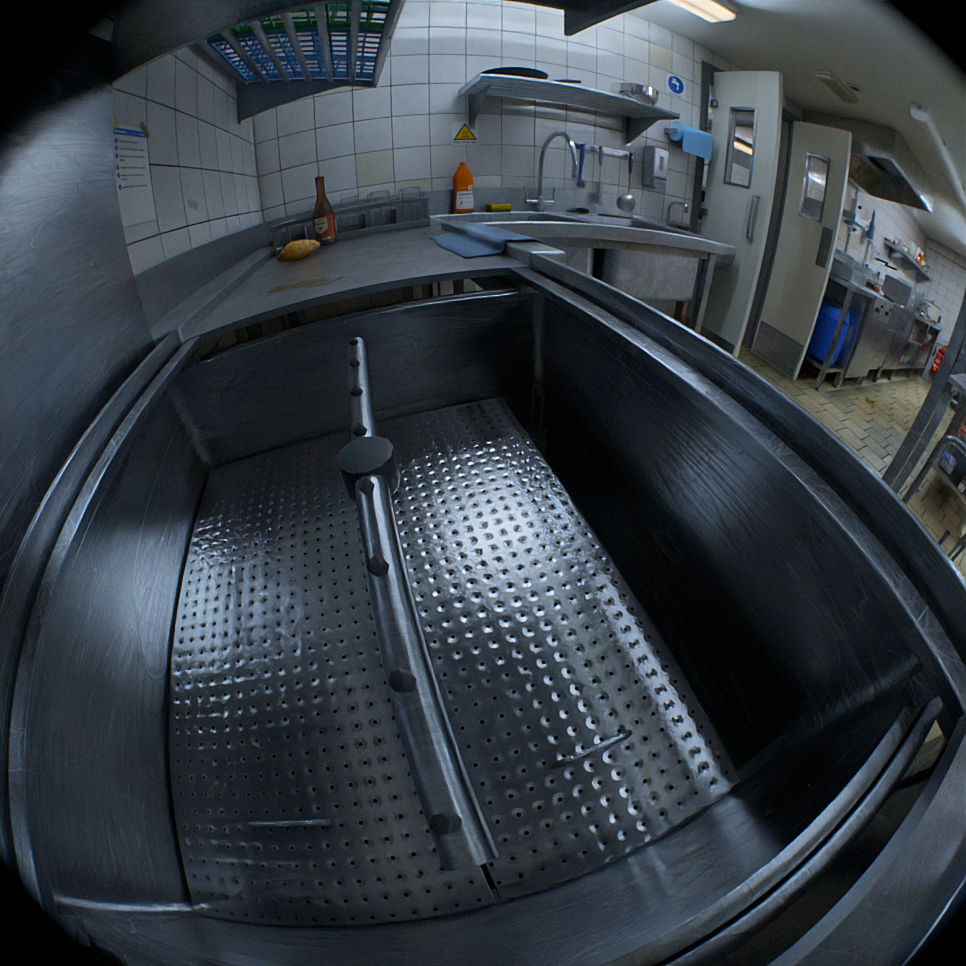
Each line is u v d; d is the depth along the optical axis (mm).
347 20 346
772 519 243
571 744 255
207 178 570
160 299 439
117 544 239
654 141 1372
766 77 783
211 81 387
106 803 100
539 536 404
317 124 945
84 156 102
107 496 234
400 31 721
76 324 185
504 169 1358
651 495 395
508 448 508
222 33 218
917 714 98
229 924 98
